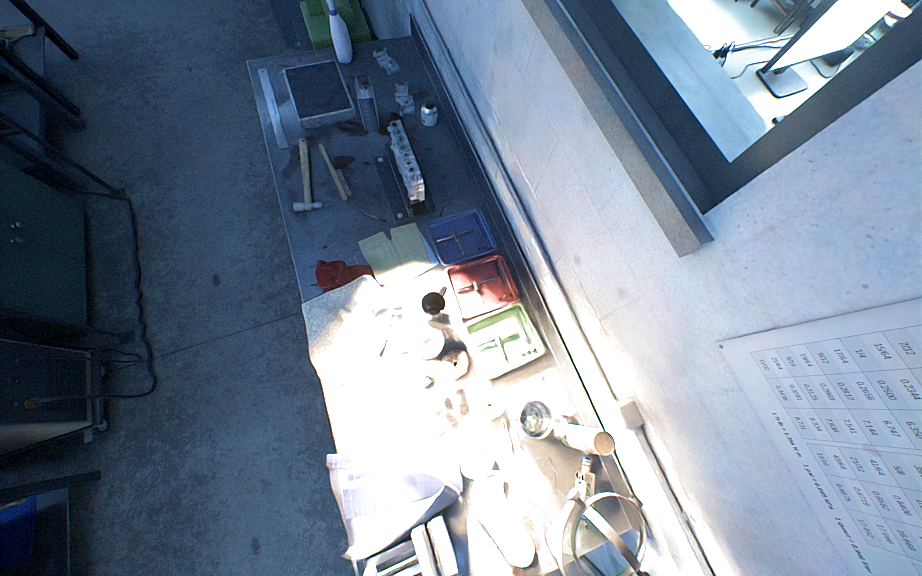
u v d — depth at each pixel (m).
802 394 0.440
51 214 1.815
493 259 1.263
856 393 0.384
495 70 0.970
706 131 0.501
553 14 0.635
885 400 0.361
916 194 0.299
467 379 1.111
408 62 1.575
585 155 0.710
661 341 0.665
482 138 1.224
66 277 1.784
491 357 1.139
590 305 0.878
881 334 0.348
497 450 1.047
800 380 0.437
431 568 0.851
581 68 0.606
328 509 1.685
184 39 2.637
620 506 1.027
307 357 1.920
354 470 0.978
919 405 0.337
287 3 2.468
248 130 2.406
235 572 1.567
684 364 0.627
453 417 1.062
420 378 1.065
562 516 0.815
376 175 1.347
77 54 2.479
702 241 0.491
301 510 1.672
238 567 1.574
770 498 0.539
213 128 2.383
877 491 0.394
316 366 1.076
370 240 1.242
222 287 2.009
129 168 2.215
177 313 1.934
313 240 1.226
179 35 2.646
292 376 1.879
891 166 0.309
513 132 0.983
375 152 1.384
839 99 0.358
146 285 1.971
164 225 2.106
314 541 1.635
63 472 1.633
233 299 1.991
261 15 2.806
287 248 2.132
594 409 1.040
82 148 2.232
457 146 1.435
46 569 1.399
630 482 0.966
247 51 2.657
